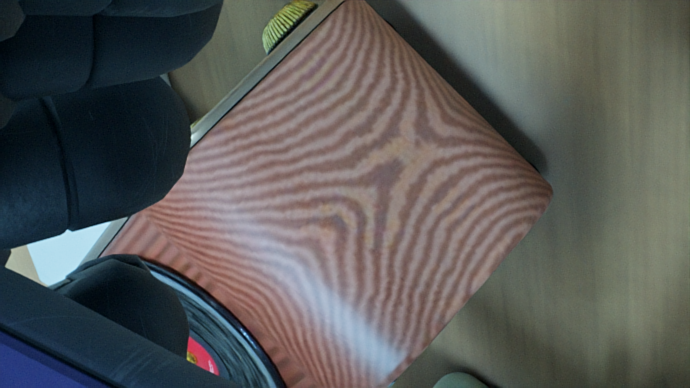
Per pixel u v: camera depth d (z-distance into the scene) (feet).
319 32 1.538
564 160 1.649
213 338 1.573
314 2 1.735
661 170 1.569
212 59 1.928
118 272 0.879
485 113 1.678
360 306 1.482
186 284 1.537
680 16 1.425
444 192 1.532
